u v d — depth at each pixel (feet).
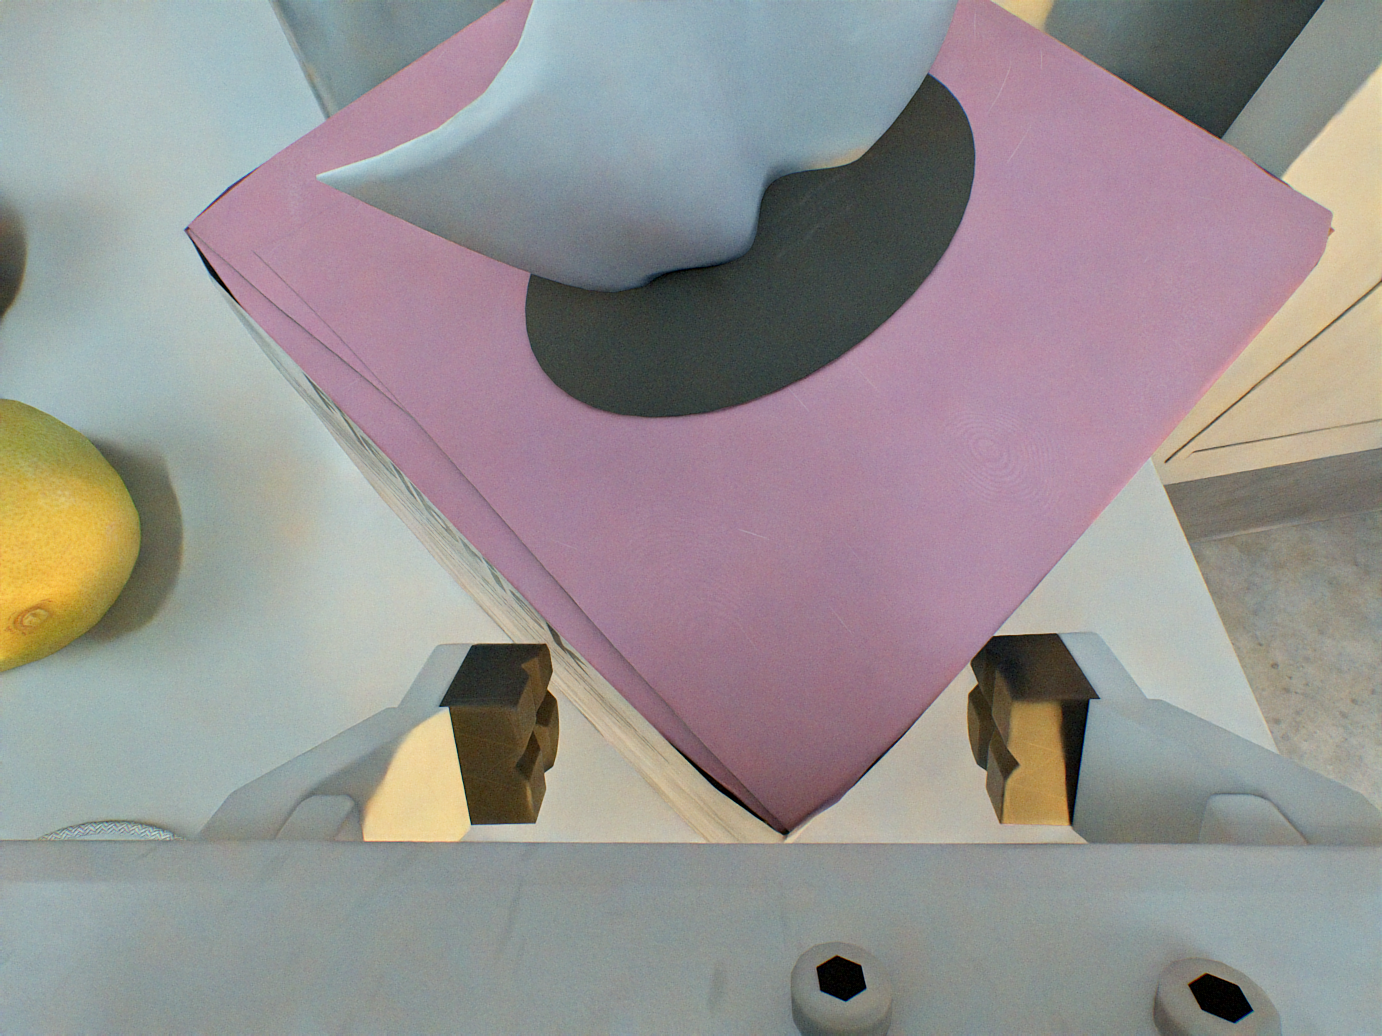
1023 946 0.187
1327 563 3.295
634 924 0.198
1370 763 3.023
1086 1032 0.169
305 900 0.211
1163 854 0.211
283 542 0.765
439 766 0.338
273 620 0.738
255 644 0.731
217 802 0.683
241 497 0.781
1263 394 2.036
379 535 0.766
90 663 0.726
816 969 0.174
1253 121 1.328
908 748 0.695
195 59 0.984
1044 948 0.186
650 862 0.218
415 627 0.735
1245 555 3.309
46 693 0.717
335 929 0.202
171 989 0.190
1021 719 0.323
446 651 0.377
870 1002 0.167
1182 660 0.720
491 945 0.196
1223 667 0.717
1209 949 0.183
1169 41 1.866
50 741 0.702
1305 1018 0.169
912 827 0.673
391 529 0.768
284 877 0.219
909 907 0.198
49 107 0.958
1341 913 0.190
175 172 0.922
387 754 0.315
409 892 0.211
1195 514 2.911
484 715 0.339
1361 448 2.581
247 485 0.785
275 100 0.960
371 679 0.719
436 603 0.743
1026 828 0.672
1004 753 0.342
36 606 0.612
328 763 0.303
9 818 0.680
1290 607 3.232
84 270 0.876
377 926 0.202
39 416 0.661
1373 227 1.465
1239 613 3.225
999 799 0.341
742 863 0.216
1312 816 0.251
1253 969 0.179
